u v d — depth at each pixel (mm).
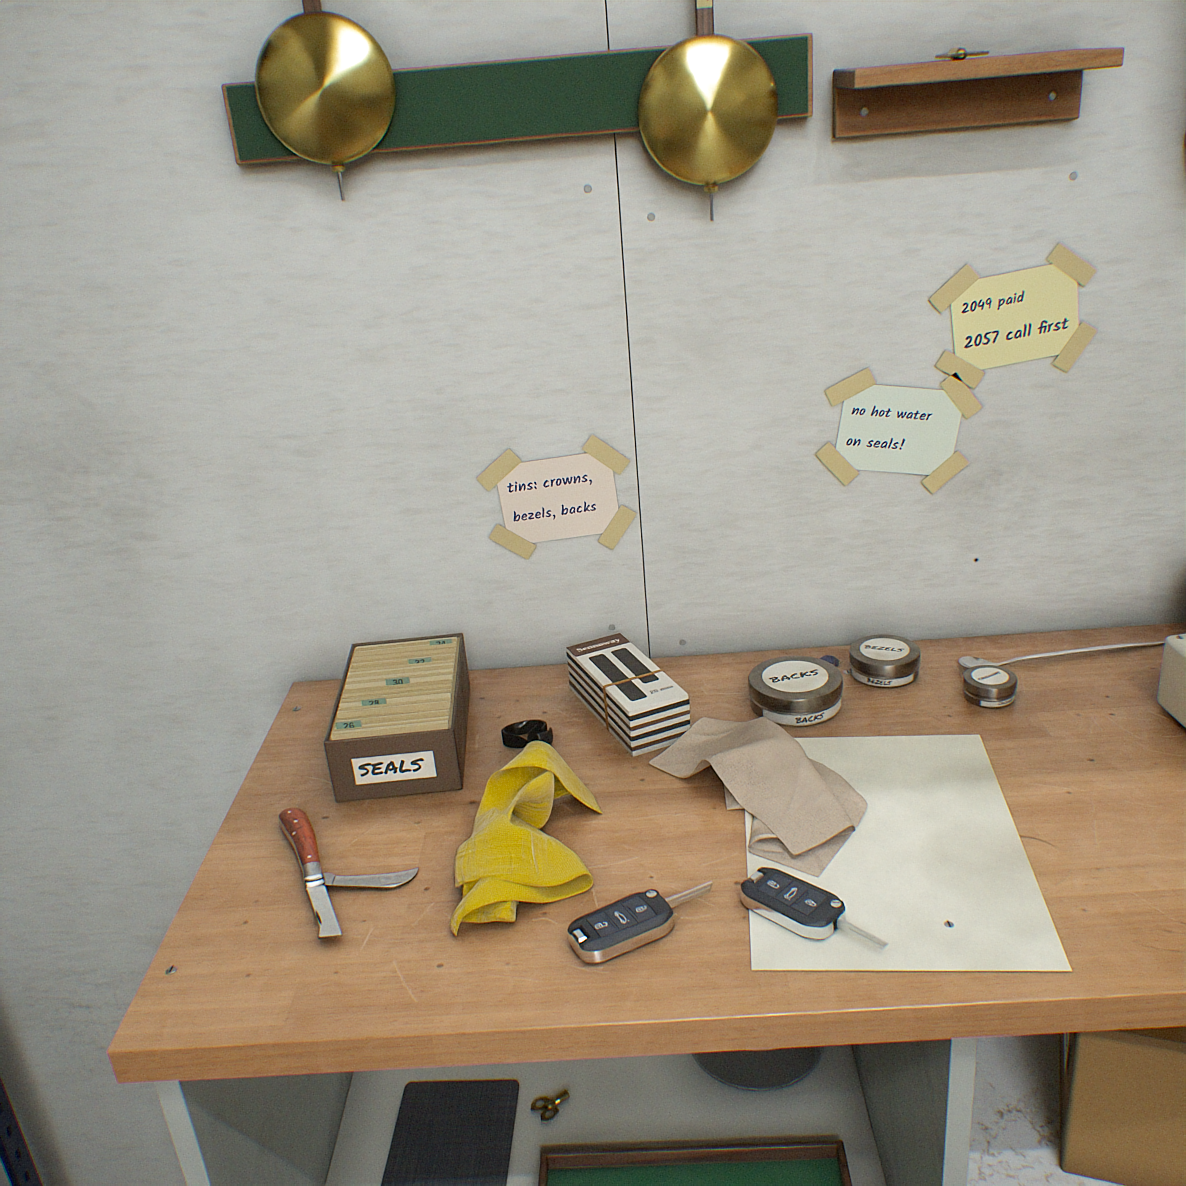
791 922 821
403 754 1007
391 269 1072
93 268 1074
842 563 1190
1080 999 751
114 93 1012
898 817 938
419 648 1148
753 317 1088
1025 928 811
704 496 1161
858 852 901
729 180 1039
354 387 1118
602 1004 778
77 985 1427
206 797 1313
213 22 989
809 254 1065
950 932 813
